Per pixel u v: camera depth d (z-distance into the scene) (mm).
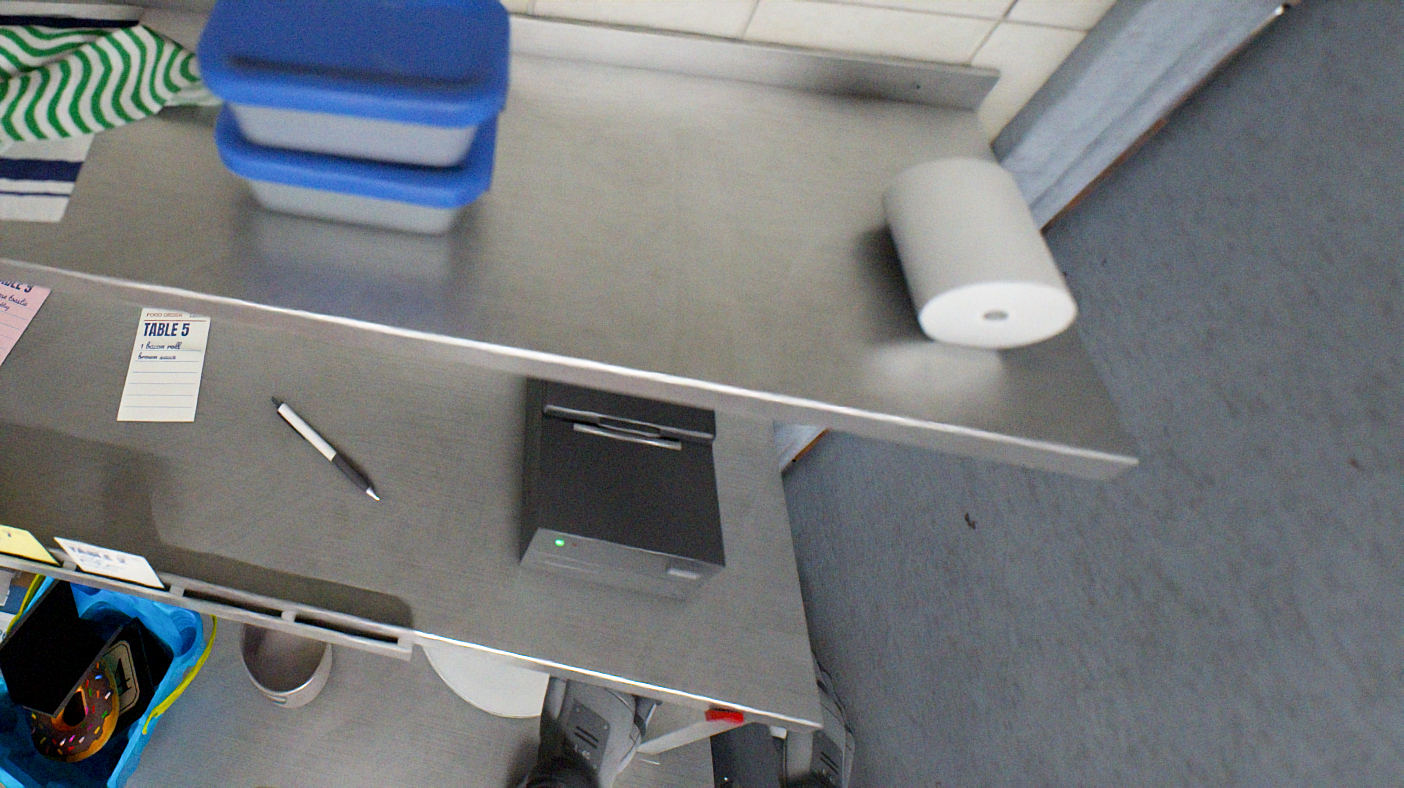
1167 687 490
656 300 460
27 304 850
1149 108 527
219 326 833
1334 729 401
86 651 895
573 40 586
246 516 705
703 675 623
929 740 700
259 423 763
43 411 772
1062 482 590
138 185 520
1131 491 532
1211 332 491
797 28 551
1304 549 424
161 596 669
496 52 412
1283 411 444
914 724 723
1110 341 564
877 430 423
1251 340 466
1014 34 522
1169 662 491
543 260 479
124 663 917
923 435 417
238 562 680
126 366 803
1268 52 478
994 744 624
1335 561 409
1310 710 412
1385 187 408
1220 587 466
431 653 1005
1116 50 492
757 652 634
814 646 915
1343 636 402
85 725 855
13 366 804
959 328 430
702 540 591
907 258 445
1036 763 581
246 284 468
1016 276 396
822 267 474
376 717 994
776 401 421
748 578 670
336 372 798
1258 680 439
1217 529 472
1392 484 389
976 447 416
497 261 478
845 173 524
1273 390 450
